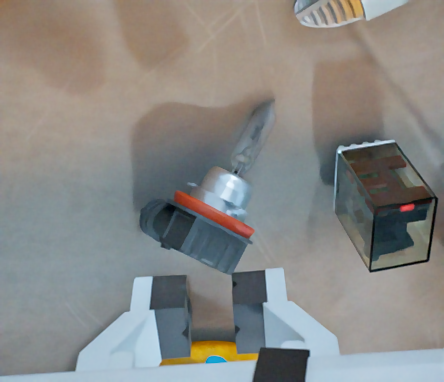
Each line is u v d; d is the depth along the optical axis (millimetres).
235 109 286
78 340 330
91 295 319
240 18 267
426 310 368
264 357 191
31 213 291
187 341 231
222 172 276
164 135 285
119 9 256
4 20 250
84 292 317
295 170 307
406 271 351
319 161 307
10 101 265
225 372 190
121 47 263
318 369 188
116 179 291
